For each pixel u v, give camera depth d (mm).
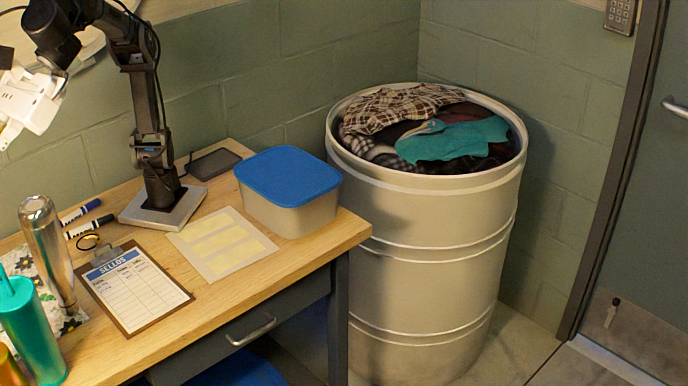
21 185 1210
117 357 938
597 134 1644
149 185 1236
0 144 701
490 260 1636
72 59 757
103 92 1278
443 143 1476
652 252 1697
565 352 2011
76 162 1300
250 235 1226
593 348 2013
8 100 722
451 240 1513
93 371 907
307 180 1227
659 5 1322
